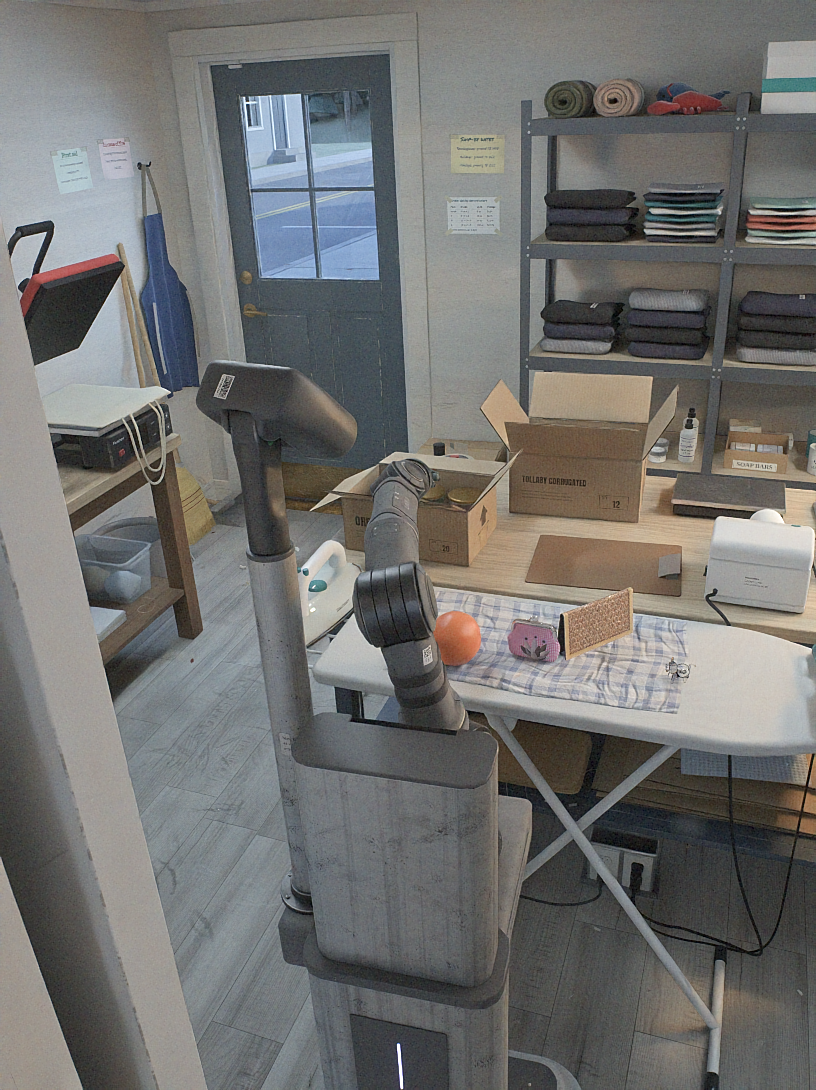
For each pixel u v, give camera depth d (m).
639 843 2.253
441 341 3.888
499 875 1.211
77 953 0.650
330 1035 1.085
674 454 3.476
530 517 2.199
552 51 3.259
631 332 3.213
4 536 0.472
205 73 3.758
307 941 1.066
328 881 0.982
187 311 4.186
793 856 1.924
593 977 2.067
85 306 2.889
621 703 1.525
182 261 4.130
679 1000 2.003
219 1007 2.035
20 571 0.485
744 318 3.076
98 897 0.590
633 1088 1.828
